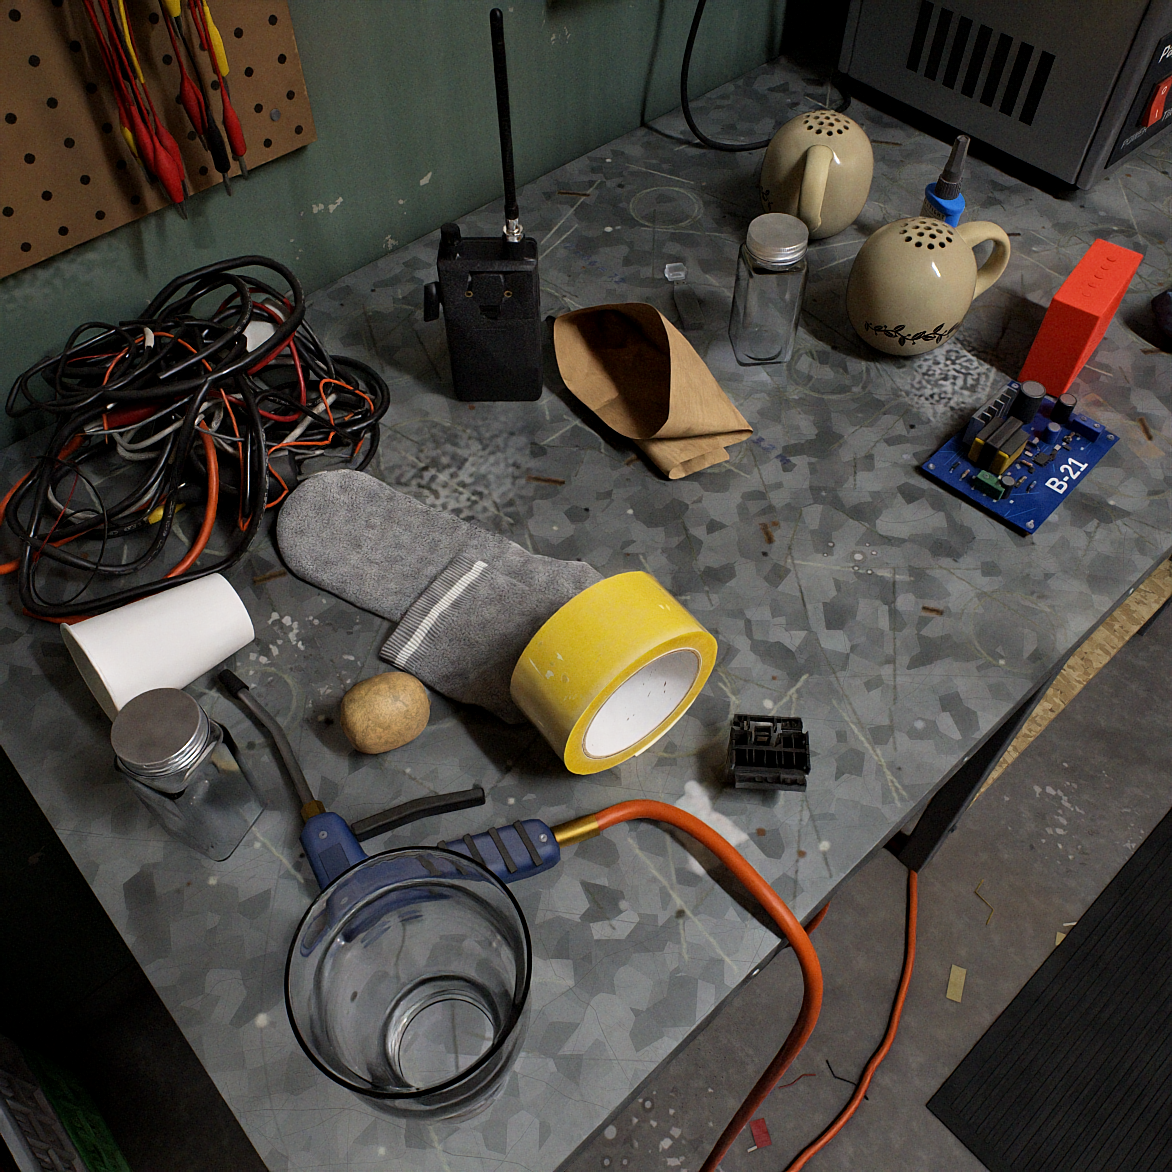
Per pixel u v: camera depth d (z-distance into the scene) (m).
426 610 0.633
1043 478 0.709
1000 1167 1.204
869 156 0.823
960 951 1.354
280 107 0.711
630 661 0.508
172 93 0.655
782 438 0.742
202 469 0.671
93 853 0.559
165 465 0.648
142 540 0.688
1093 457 0.720
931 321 0.739
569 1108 0.485
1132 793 1.486
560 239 0.882
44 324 0.706
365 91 0.766
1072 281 0.725
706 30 0.974
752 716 0.578
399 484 0.717
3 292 0.674
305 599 0.659
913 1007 1.312
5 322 0.687
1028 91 0.879
